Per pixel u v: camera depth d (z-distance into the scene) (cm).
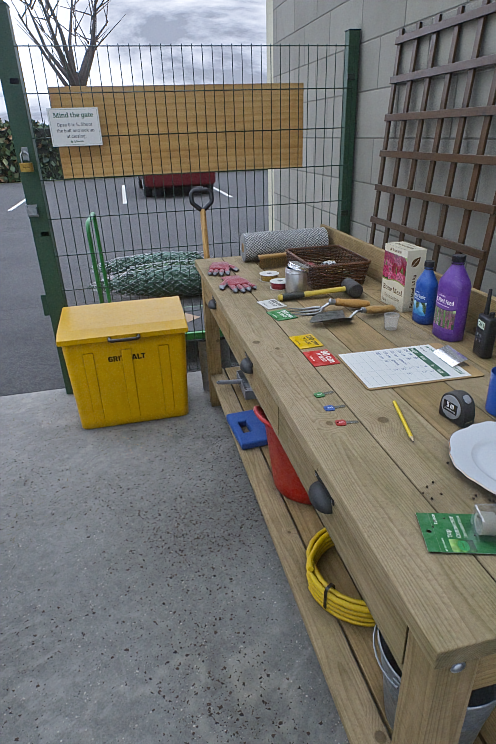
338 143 303.3
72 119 243.7
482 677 72.5
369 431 105.7
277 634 153.4
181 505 208.1
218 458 237.4
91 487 220.7
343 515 86.8
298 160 281.8
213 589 169.3
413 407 114.1
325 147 323.3
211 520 199.5
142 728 130.3
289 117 267.0
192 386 305.9
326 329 160.0
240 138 270.1
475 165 180.5
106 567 179.4
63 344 238.2
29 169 243.8
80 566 180.2
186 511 204.7
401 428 106.1
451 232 207.3
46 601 167.1
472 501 84.9
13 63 229.5
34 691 139.9
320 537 153.3
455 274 141.1
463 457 93.5
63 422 272.0
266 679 140.9
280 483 179.1
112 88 243.2
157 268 466.7
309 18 322.3
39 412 282.8
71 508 208.6
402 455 97.4
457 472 92.1
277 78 399.2
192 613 161.1
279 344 150.0
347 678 120.4
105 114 247.0
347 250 219.8
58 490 219.6
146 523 199.1
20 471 233.0
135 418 267.7
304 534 163.7
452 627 63.7
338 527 97.5
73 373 248.3
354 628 132.4
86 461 238.6
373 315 170.5
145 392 262.1
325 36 302.3
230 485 218.9
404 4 219.4
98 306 270.1
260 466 197.7
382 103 247.8
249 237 240.0
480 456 95.2
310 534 163.6
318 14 308.1
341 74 287.7
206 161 271.0
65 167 256.7
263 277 212.7
